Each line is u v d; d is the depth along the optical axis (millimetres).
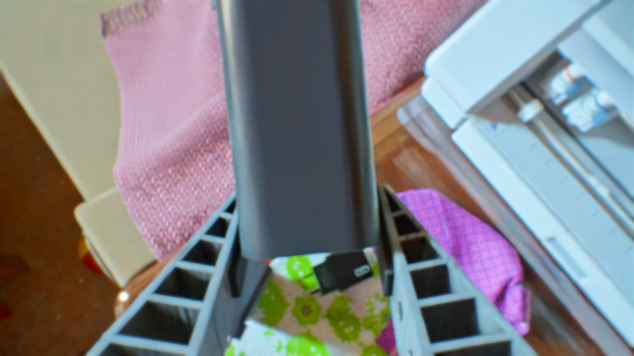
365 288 471
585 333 478
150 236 591
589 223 465
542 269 498
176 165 636
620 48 411
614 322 475
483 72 465
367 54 611
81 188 794
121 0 929
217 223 97
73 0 918
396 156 528
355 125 80
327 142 79
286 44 78
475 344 63
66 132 823
